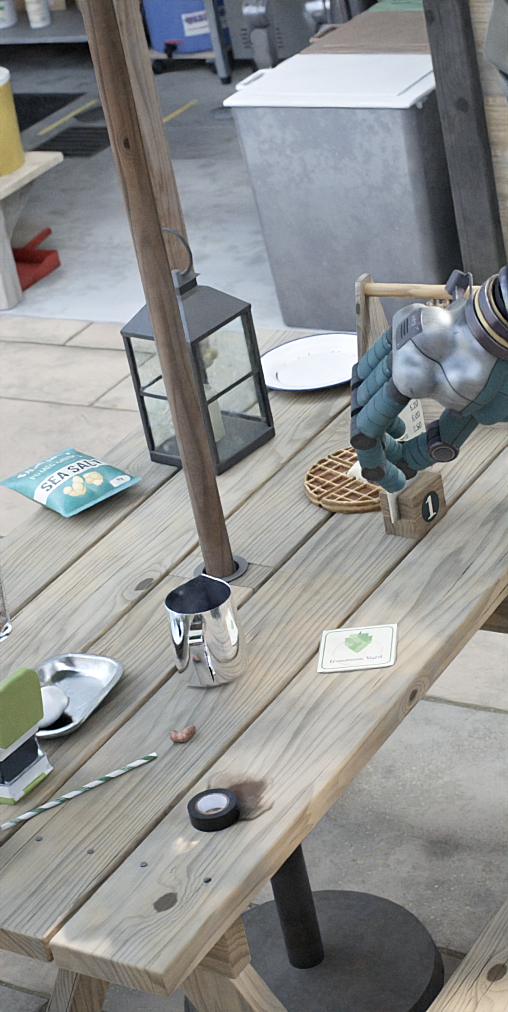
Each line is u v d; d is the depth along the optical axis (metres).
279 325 5.296
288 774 2.295
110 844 2.238
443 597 2.565
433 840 3.342
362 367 2.197
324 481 2.857
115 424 4.950
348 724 2.360
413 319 2.094
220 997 2.276
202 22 7.324
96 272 5.865
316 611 2.591
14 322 5.647
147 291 2.524
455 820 3.378
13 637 2.667
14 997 3.175
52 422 5.026
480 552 2.645
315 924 2.989
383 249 4.989
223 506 2.882
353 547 2.716
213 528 2.674
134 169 2.446
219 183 6.352
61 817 2.298
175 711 2.448
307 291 5.177
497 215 4.780
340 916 3.125
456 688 3.716
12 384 5.274
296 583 2.660
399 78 4.892
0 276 5.677
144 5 7.428
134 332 2.927
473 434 2.938
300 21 6.978
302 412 3.100
